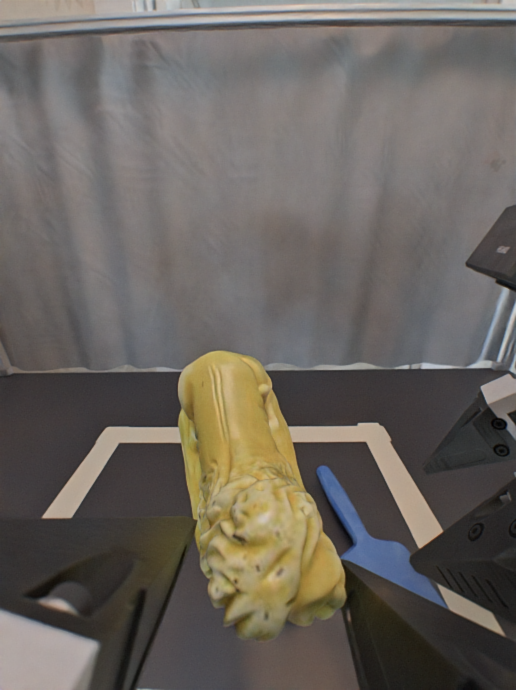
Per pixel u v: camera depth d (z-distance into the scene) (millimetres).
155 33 484
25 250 627
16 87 517
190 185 586
